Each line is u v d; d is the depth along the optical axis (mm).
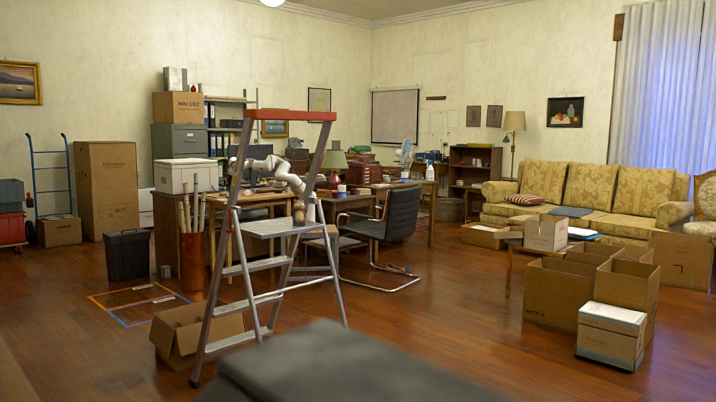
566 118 6636
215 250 4474
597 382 2608
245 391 391
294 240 2470
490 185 5972
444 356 2880
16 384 804
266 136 7589
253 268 2326
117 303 3655
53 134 5646
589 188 5646
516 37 7049
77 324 3266
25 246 5290
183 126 6063
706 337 3194
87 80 5830
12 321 3300
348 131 8878
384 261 4891
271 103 7665
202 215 3927
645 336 2958
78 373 2628
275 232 2062
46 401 2361
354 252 5224
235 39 7116
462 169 7859
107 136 6052
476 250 5379
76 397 2399
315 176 2321
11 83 5306
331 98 8511
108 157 5515
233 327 2821
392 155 8924
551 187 5974
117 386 2504
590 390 2527
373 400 360
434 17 7974
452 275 4459
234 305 2435
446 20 7857
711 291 4111
